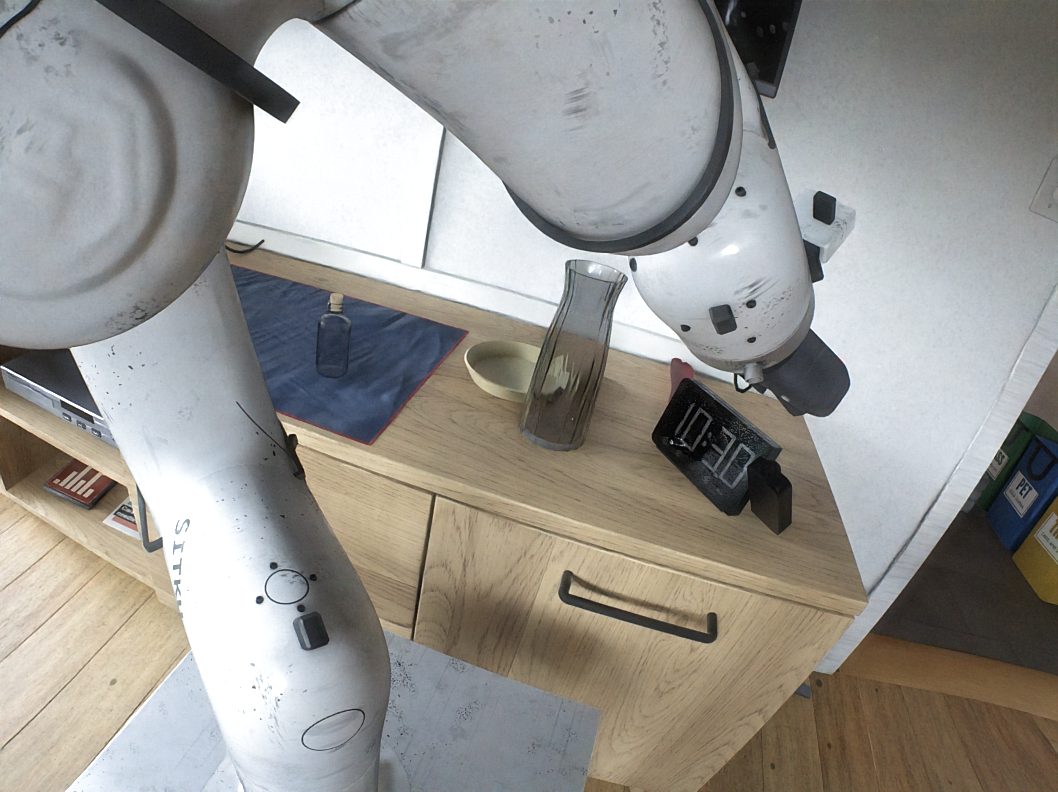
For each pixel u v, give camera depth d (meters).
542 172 0.149
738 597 0.550
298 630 0.178
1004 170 0.681
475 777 0.395
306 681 0.176
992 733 1.040
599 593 0.589
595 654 0.634
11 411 0.798
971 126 0.670
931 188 0.727
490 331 0.903
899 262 0.788
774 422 0.837
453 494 0.575
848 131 0.729
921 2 0.620
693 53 0.131
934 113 0.680
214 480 0.233
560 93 0.123
